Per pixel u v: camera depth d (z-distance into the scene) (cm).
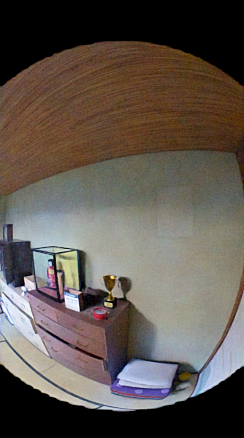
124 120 73.6
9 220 217.6
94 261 137.8
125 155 124.3
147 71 31.8
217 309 91.2
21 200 197.3
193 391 38.3
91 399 47.3
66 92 43.2
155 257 115.6
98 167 137.8
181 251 107.5
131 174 124.3
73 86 39.9
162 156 113.5
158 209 115.2
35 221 177.1
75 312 97.4
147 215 118.7
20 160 107.1
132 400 50.4
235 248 89.2
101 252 134.8
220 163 93.5
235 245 89.3
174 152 109.3
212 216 98.1
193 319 99.3
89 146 105.5
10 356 73.5
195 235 103.5
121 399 53.5
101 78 37.2
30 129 66.7
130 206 124.4
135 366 89.6
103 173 135.3
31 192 184.4
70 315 91.8
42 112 54.0
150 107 59.6
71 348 90.1
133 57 22.4
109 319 91.8
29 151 95.7
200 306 98.2
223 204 94.1
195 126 69.8
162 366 84.7
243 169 80.9
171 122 71.2
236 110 37.5
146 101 54.8
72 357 91.2
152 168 117.1
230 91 24.4
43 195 171.0
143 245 119.6
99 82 40.0
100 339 82.3
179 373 93.6
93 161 135.7
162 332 109.5
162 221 113.9
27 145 85.5
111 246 130.8
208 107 47.4
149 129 82.3
